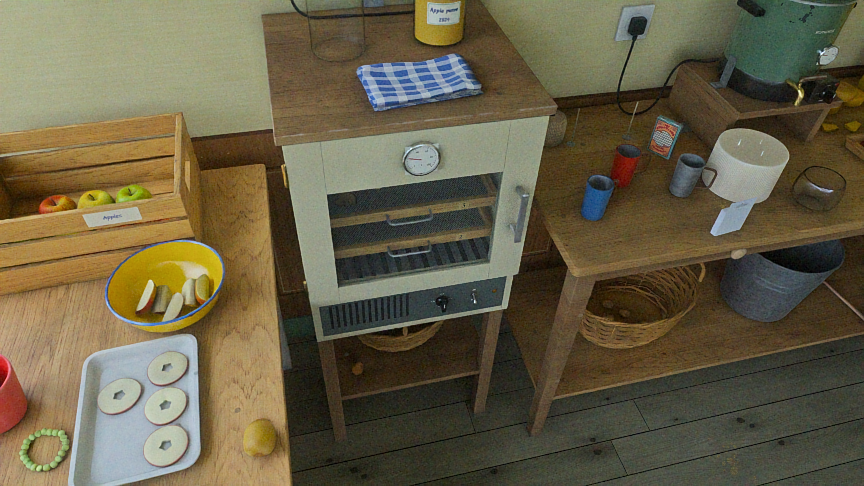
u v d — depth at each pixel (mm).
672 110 1577
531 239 1921
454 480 1646
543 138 1049
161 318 1075
